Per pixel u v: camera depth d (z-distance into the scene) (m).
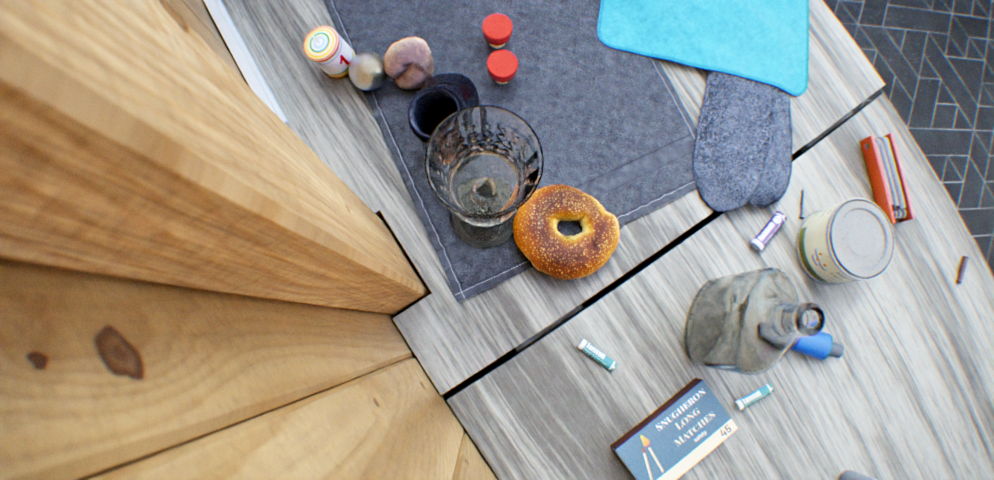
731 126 0.597
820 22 0.632
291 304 0.290
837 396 0.577
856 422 0.572
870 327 0.588
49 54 0.070
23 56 0.064
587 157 0.600
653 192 0.595
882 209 0.597
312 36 0.561
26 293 0.101
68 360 0.104
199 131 0.130
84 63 0.082
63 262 0.111
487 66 0.577
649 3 0.615
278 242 0.191
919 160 0.618
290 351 0.246
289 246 0.202
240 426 0.166
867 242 0.535
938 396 0.575
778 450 0.569
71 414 0.096
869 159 0.606
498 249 0.585
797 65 0.619
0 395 0.080
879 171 0.591
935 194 0.612
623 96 0.610
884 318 0.589
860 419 0.573
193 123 0.129
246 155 0.167
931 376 0.579
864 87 0.620
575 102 0.609
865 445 0.568
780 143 0.602
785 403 0.576
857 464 0.565
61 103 0.074
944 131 1.566
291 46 0.623
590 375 0.582
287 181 0.209
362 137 0.607
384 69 0.582
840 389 0.578
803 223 0.600
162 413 0.127
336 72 0.597
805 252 0.582
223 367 0.175
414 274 0.570
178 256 0.149
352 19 0.623
